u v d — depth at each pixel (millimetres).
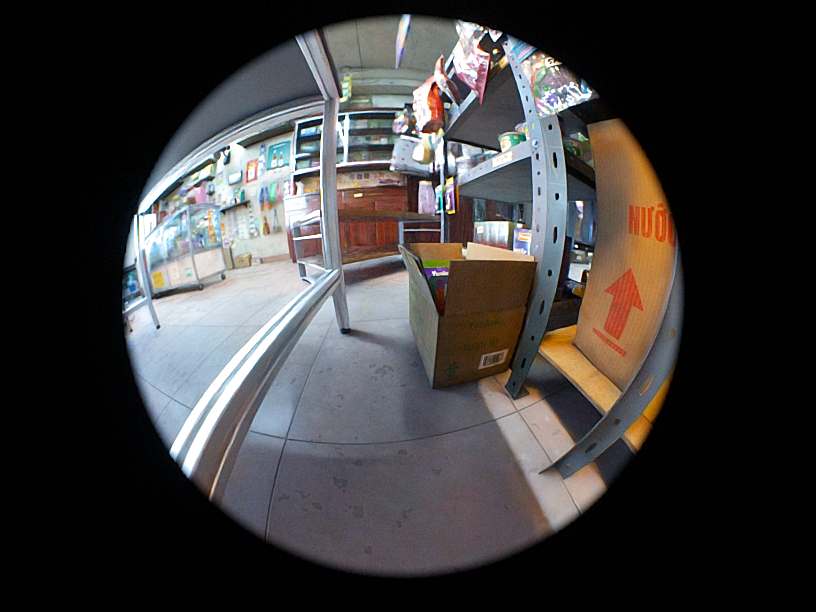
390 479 182
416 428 270
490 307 299
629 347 115
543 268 236
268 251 2346
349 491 157
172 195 1337
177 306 759
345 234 2010
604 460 94
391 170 1877
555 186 177
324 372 401
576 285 439
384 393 349
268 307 771
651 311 82
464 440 239
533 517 78
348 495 151
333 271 499
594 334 187
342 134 1826
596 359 175
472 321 305
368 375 399
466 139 645
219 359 377
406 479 182
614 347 143
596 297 183
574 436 177
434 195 2065
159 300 912
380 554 65
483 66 174
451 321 297
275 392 319
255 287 1125
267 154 1768
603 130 77
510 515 97
